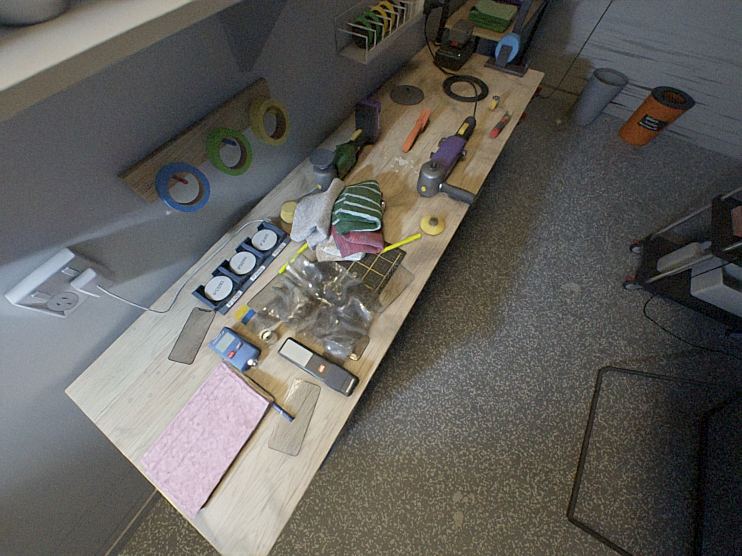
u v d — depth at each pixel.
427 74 1.111
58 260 0.439
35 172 0.378
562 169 2.114
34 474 0.602
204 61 0.498
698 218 1.888
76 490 0.736
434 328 1.524
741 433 1.273
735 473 1.199
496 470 1.216
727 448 1.245
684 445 1.253
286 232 0.738
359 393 0.551
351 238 0.630
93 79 0.383
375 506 1.159
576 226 1.854
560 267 1.704
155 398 0.546
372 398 1.358
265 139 0.619
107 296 0.557
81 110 0.388
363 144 0.906
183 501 0.457
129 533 1.082
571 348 1.469
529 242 1.793
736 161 2.167
